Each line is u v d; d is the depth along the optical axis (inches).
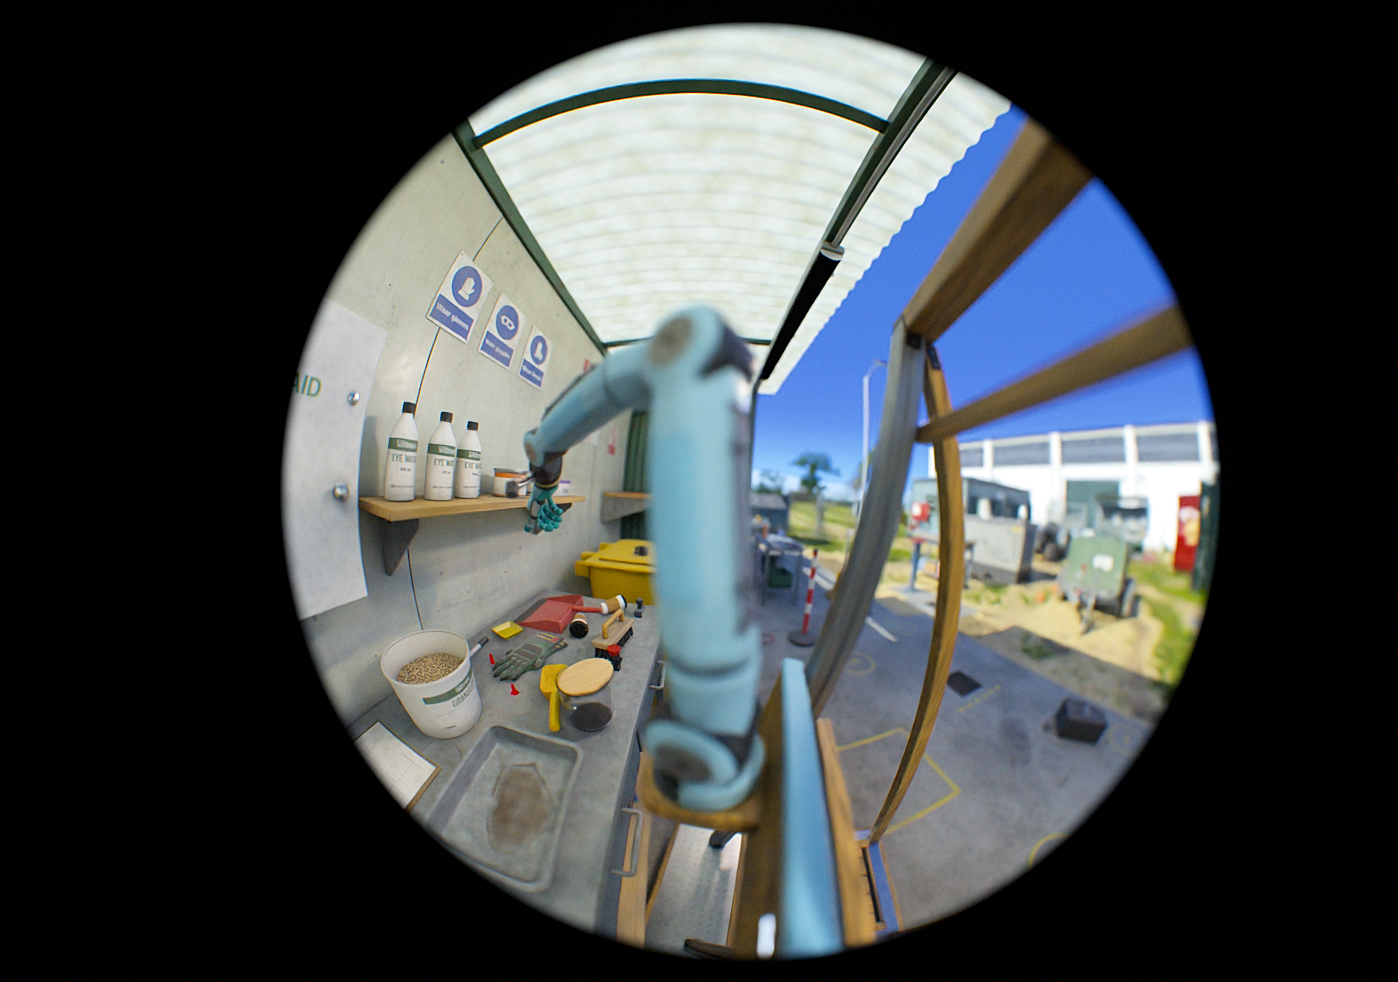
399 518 7.28
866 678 64.08
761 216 23.24
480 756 6.02
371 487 7.03
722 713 7.52
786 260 31.52
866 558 13.72
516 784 5.97
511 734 9.25
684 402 7.98
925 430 12.99
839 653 13.86
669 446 8.05
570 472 47.01
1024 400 5.72
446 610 15.02
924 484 366.98
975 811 13.17
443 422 12.55
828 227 23.33
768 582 124.51
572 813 6.04
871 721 45.86
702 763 6.66
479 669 14.36
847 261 30.31
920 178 12.56
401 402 9.25
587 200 15.68
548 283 25.55
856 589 13.74
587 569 43.82
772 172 15.87
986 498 290.64
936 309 10.60
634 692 20.07
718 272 34.68
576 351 40.66
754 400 90.68
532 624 25.26
